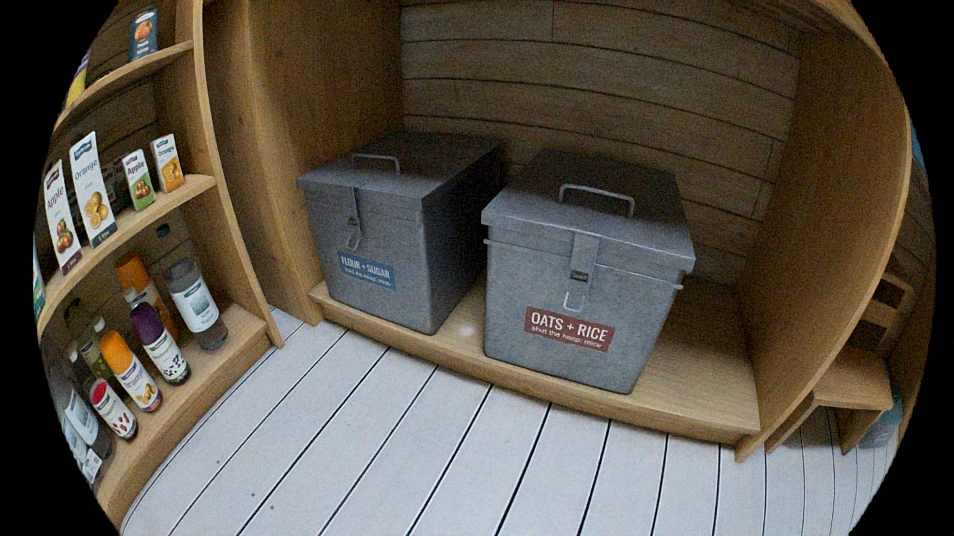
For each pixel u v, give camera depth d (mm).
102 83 235
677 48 647
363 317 787
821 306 419
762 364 599
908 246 479
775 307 606
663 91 721
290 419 660
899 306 389
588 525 502
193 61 414
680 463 584
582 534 488
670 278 462
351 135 853
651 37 660
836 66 335
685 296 857
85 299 446
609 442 645
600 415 696
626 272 483
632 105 773
